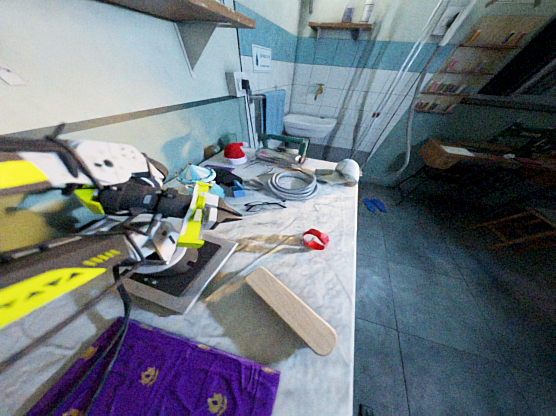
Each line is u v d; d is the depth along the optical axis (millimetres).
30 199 305
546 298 1049
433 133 1352
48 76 272
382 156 1655
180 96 498
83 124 331
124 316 266
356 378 723
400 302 976
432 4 845
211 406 198
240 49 643
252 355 240
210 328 261
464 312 956
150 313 272
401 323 894
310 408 206
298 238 410
